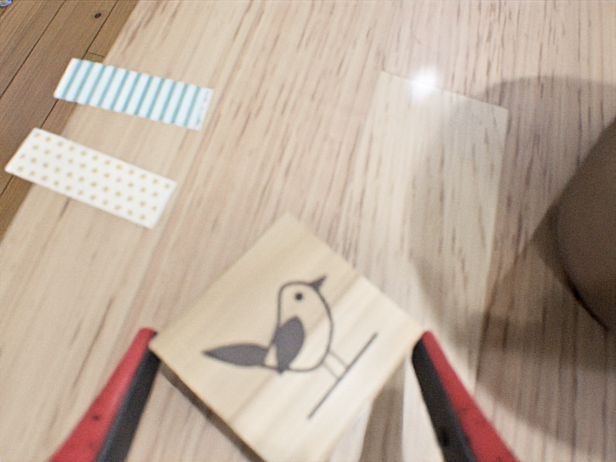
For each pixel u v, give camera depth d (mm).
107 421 76
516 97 150
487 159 140
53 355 108
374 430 109
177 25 147
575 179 123
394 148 138
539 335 122
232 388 87
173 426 105
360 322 94
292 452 84
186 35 146
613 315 113
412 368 104
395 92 146
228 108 137
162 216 123
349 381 89
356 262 124
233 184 128
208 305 92
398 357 92
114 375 86
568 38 163
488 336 120
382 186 133
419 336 102
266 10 153
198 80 140
